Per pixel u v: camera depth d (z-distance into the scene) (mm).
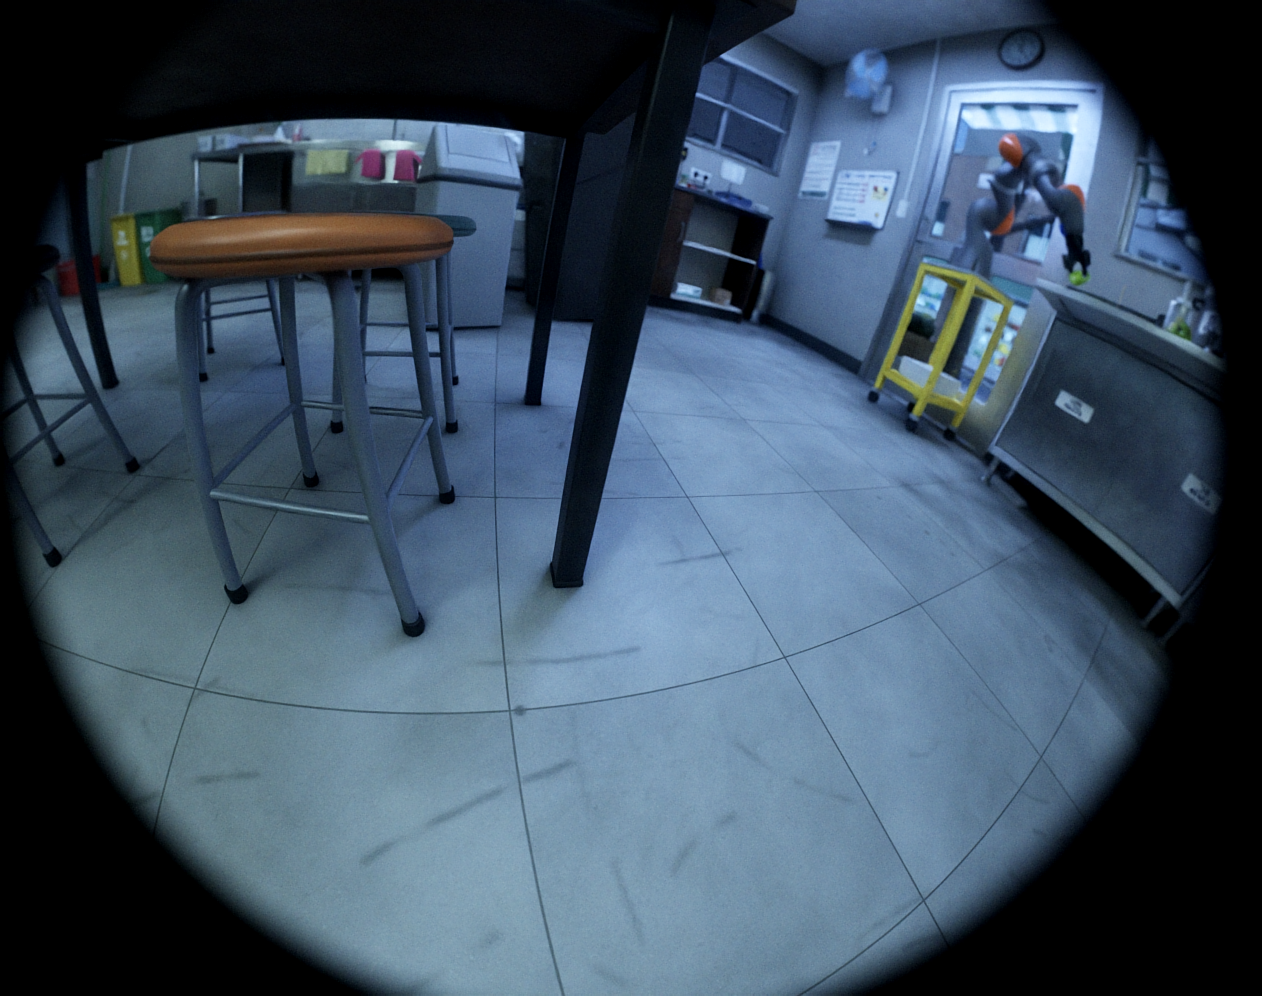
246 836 162
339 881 169
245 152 1436
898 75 1805
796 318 3204
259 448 645
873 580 688
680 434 1096
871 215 2324
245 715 263
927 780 322
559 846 259
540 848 254
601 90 499
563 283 1852
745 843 275
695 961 163
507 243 1475
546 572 584
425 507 643
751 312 3380
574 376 1319
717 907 213
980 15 995
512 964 148
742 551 712
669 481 877
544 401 1106
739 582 639
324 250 225
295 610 401
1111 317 625
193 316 244
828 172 2672
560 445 918
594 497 486
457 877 210
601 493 486
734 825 294
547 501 734
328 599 434
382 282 2194
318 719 299
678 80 265
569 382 1264
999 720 388
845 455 1220
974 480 1316
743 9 222
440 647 430
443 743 327
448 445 821
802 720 417
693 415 1233
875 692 457
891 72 1851
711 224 3112
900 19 1429
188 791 164
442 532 604
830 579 676
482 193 1299
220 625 334
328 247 227
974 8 972
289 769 240
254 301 1508
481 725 358
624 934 187
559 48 372
